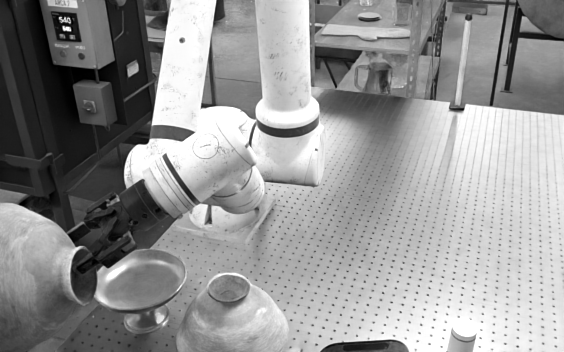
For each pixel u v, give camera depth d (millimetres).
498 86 4672
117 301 1242
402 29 2601
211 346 1165
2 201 2935
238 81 4839
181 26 1113
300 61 1326
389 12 2940
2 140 2237
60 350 1232
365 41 2524
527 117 2226
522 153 1974
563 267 1450
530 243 1537
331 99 2403
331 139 2083
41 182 2277
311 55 2548
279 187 1800
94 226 1000
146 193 937
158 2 5955
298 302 1351
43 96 2211
